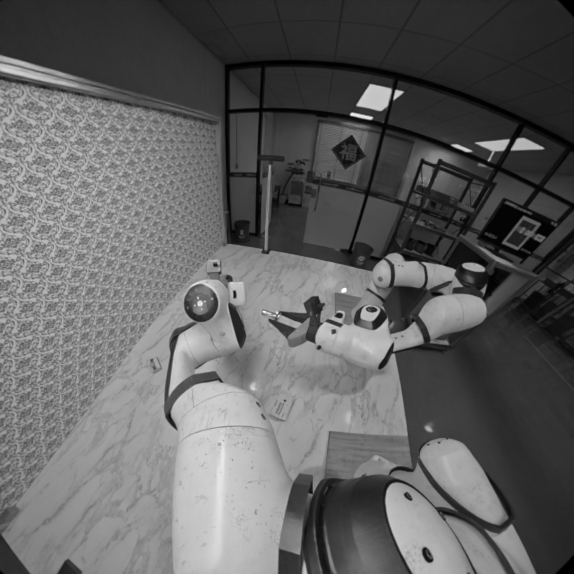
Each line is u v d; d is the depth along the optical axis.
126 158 0.420
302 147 4.517
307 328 0.450
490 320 2.058
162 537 0.216
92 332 0.435
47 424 0.270
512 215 0.729
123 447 0.352
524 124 1.059
